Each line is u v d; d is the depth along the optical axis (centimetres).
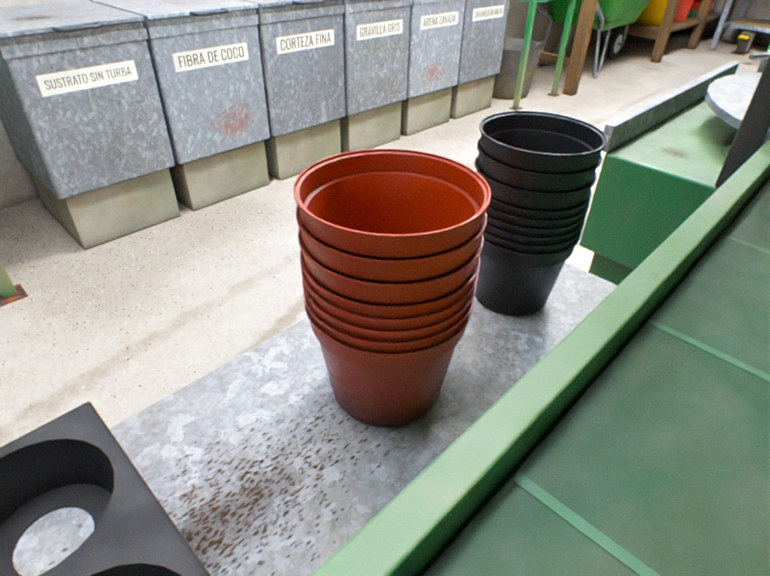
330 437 37.4
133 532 27.2
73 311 142.1
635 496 22.9
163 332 136.2
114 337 134.1
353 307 29.9
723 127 83.5
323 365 43.3
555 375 25.7
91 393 118.5
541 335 47.1
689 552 20.9
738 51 467.8
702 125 83.9
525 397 24.5
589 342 27.7
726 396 28.0
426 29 233.8
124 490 29.1
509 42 326.8
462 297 31.9
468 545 21.0
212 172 188.8
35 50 132.3
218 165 189.4
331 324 31.9
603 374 29.1
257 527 31.8
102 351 129.7
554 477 23.7
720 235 44.2
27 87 134.8
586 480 23.6
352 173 35.8
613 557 20.7
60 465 32.7
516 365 43.9
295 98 198.7
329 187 34.6
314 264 29.7
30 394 117.6
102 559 25.9
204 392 40.5
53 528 31.2
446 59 252.9
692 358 30.4
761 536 21.5
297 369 42.9
